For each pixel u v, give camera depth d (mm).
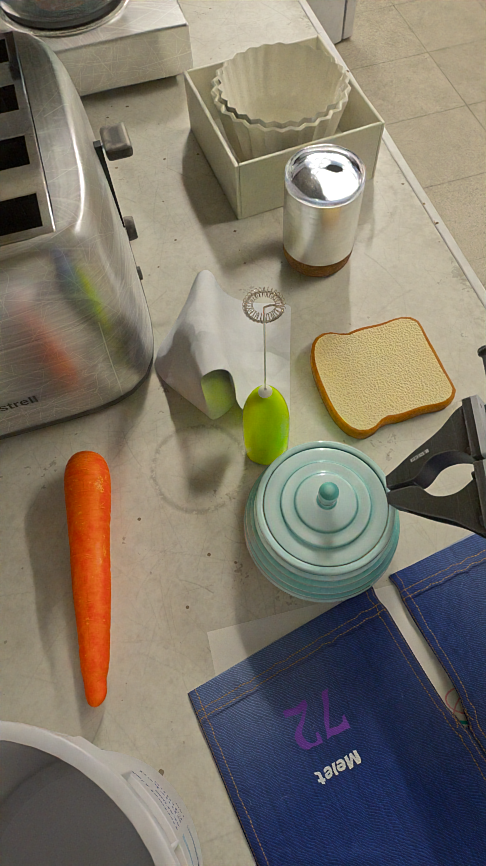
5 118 436
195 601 464
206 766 414
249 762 411
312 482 429
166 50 701
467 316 575
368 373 536
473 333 566
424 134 1897
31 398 484
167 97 737
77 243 393
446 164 1833
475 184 1792
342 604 456
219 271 611
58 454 525
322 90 649
